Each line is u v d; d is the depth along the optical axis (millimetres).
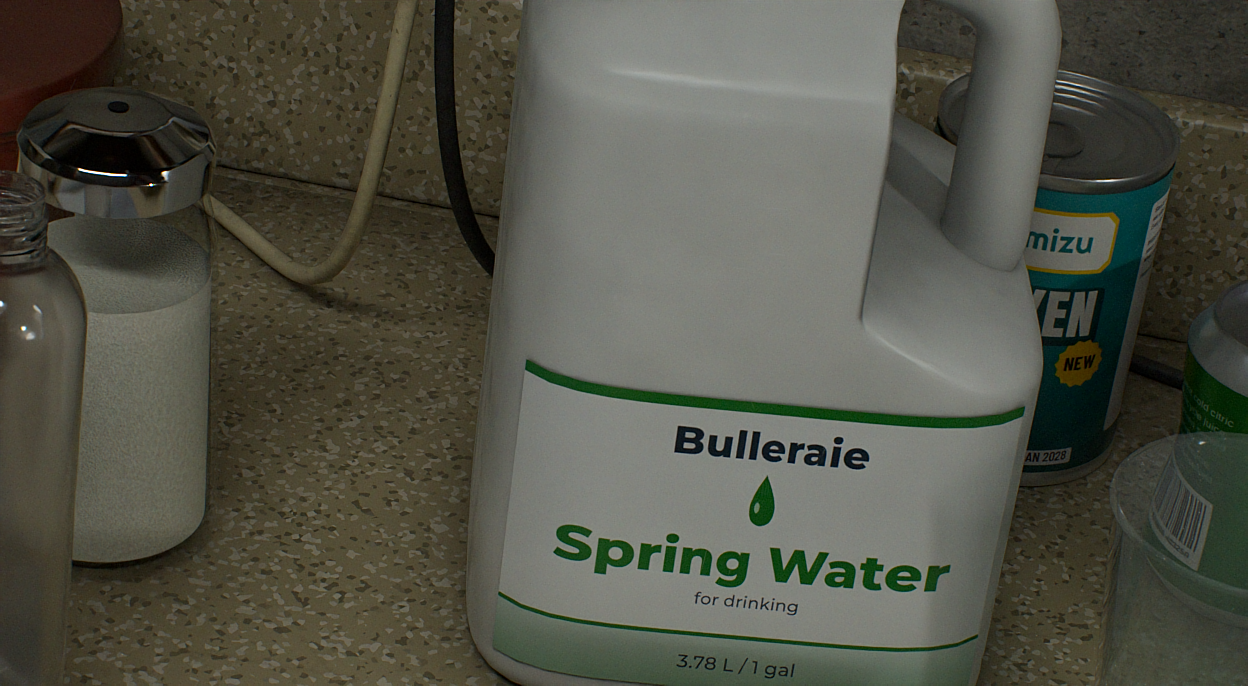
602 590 920
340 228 1161
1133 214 1027
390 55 1001
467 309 1124
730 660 931
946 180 976
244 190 1176
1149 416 1115
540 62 864
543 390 894
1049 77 917
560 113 857
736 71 848
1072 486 1073
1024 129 921
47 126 924
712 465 899
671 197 859
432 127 1164
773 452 897
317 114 1169
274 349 1089
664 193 858
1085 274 1031
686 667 932
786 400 889
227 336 1092
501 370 912
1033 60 911
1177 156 1036
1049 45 911
